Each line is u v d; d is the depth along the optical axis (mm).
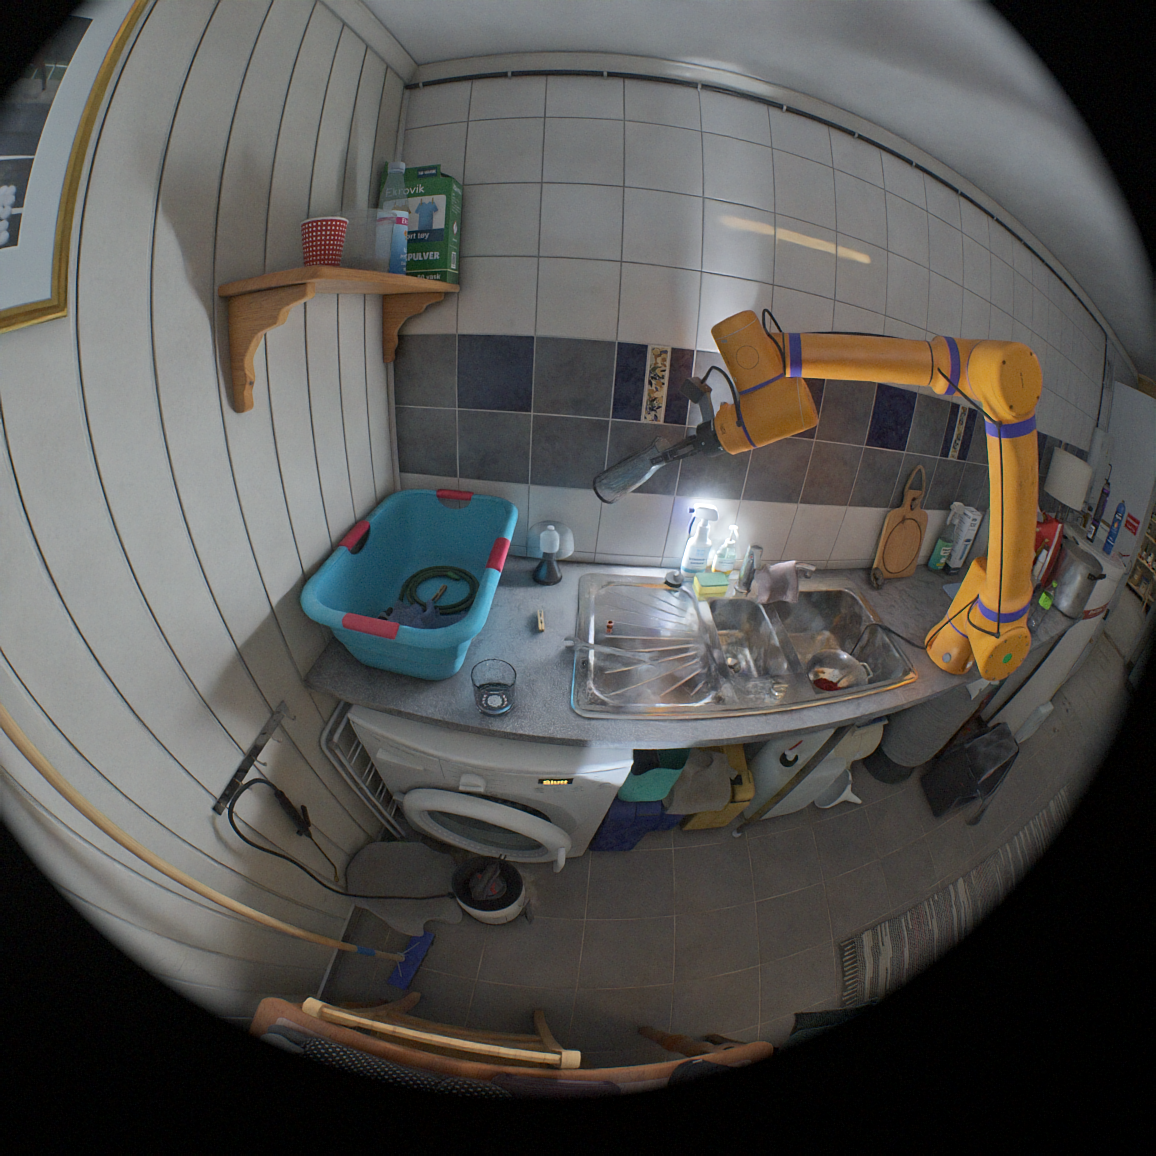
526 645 867
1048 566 646
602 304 951
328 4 344
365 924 571
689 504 1098
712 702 688
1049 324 608
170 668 355
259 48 288
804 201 769
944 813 547
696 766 975
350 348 850
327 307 732
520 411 1068
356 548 951
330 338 764
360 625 614
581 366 1010
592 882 829
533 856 734
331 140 580
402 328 1027
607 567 1171
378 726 684
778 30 395
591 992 383
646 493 1103
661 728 642
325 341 748
